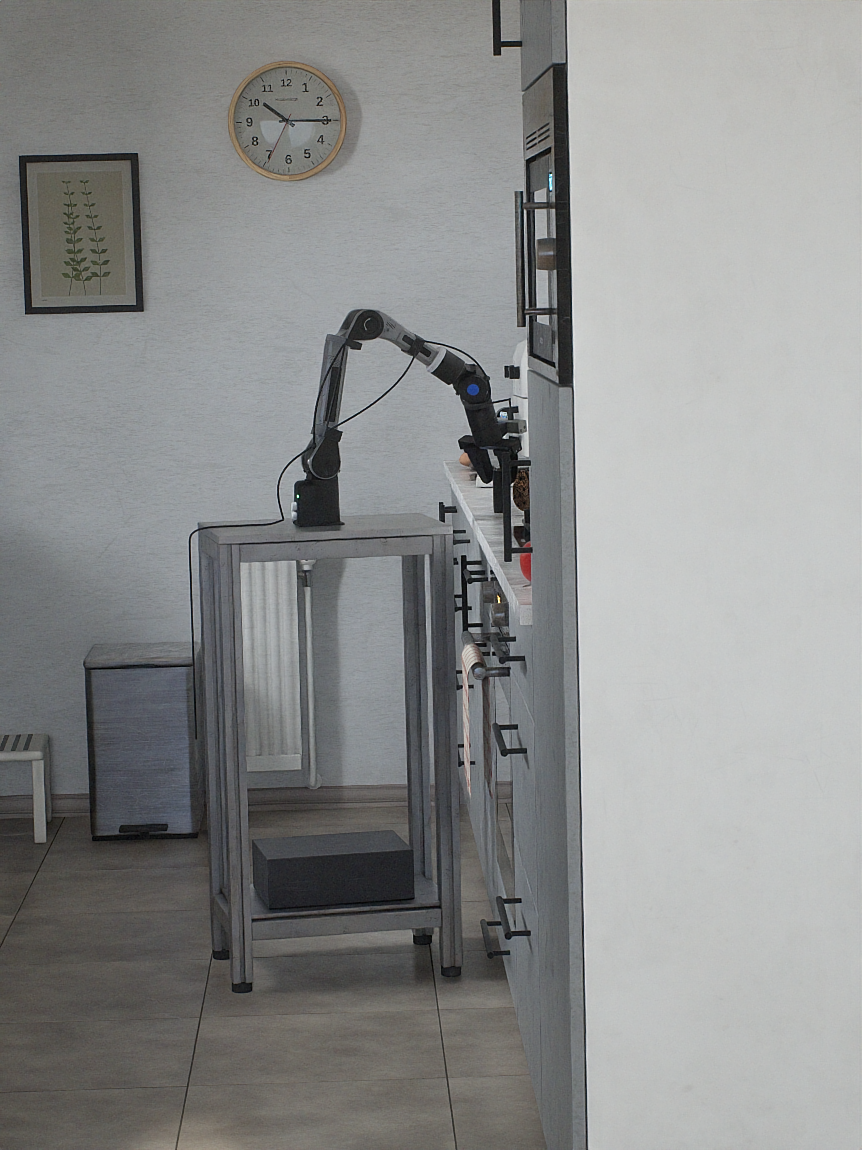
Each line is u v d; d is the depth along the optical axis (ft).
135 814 22.988
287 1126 15.283
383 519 18.620
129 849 22.664
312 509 18.285
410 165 23.630
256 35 23.473
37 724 24.030
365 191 23.641
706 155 11.614
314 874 18.283
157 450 23.814
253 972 18.628
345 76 23.534
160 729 22.921
